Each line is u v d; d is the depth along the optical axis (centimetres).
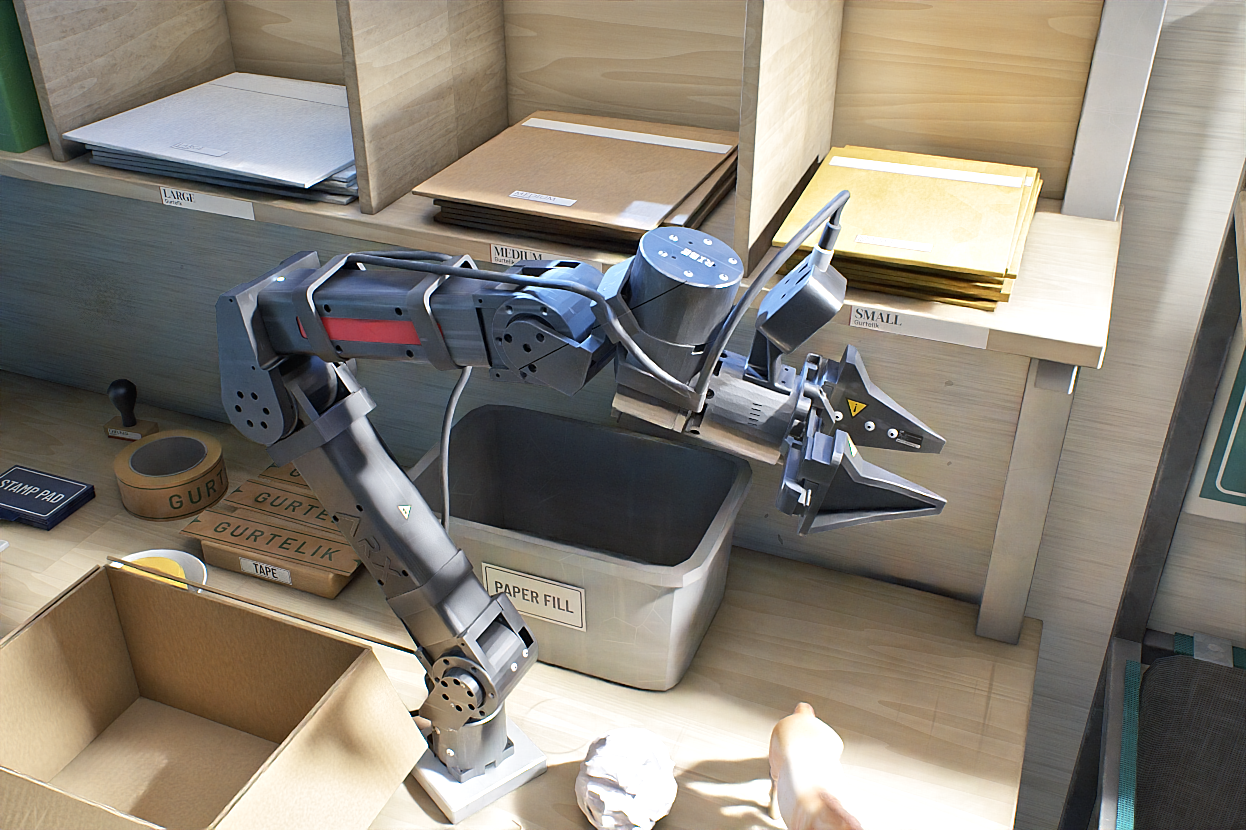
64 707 99.9
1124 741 101.7
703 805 98.6
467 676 91.6
